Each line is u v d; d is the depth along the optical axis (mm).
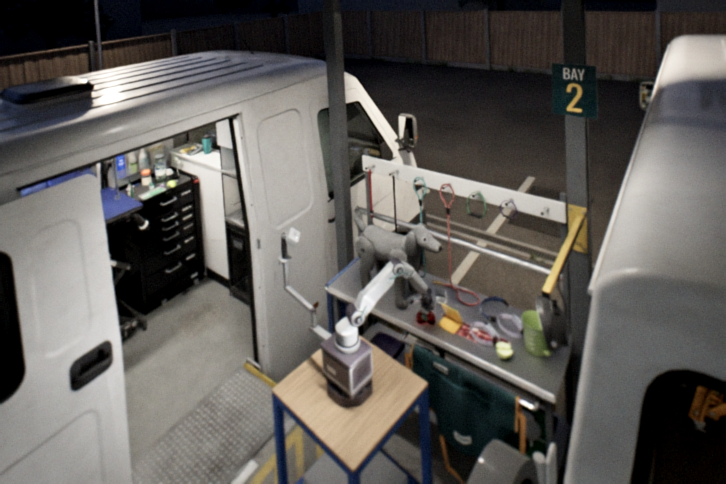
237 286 4034
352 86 4153
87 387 2143
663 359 997
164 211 3982
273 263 3241
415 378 2293
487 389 2195
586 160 2274
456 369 2297
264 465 2606
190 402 3021
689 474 2428
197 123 2890
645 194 1397
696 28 11585
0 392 1900
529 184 6919
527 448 2332
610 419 1028
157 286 3922
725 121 1909
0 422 1876
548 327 1751
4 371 2007
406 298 2673
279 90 3464
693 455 2525
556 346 1745
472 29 15218
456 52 15623
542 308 1795
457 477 2339
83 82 2898
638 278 1039
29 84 2896
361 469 1926
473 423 2270
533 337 2280
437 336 2442
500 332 2447
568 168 2320
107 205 3674
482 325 2486
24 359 1963
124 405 2279
